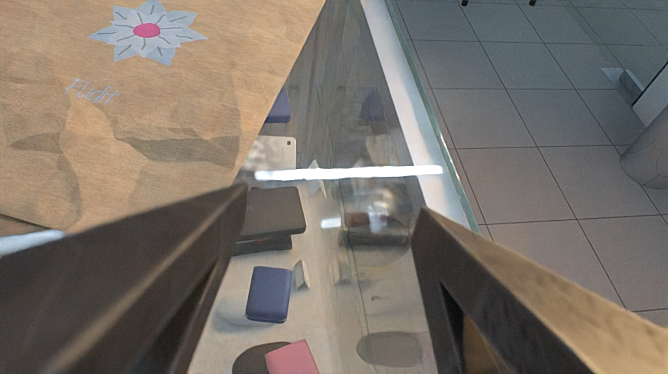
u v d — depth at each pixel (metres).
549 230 1.588
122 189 0.276
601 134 1.934
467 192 1.647
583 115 1.996
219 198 0.085
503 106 1.966
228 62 0.361
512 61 2.178
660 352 0.053
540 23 2.421
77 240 0.058
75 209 0.264
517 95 2.024
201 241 0.070
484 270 0.072
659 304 1.462
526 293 0.064
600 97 2.091
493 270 0.071
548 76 2.140
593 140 1.904
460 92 1.988
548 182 1.727
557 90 2.083
